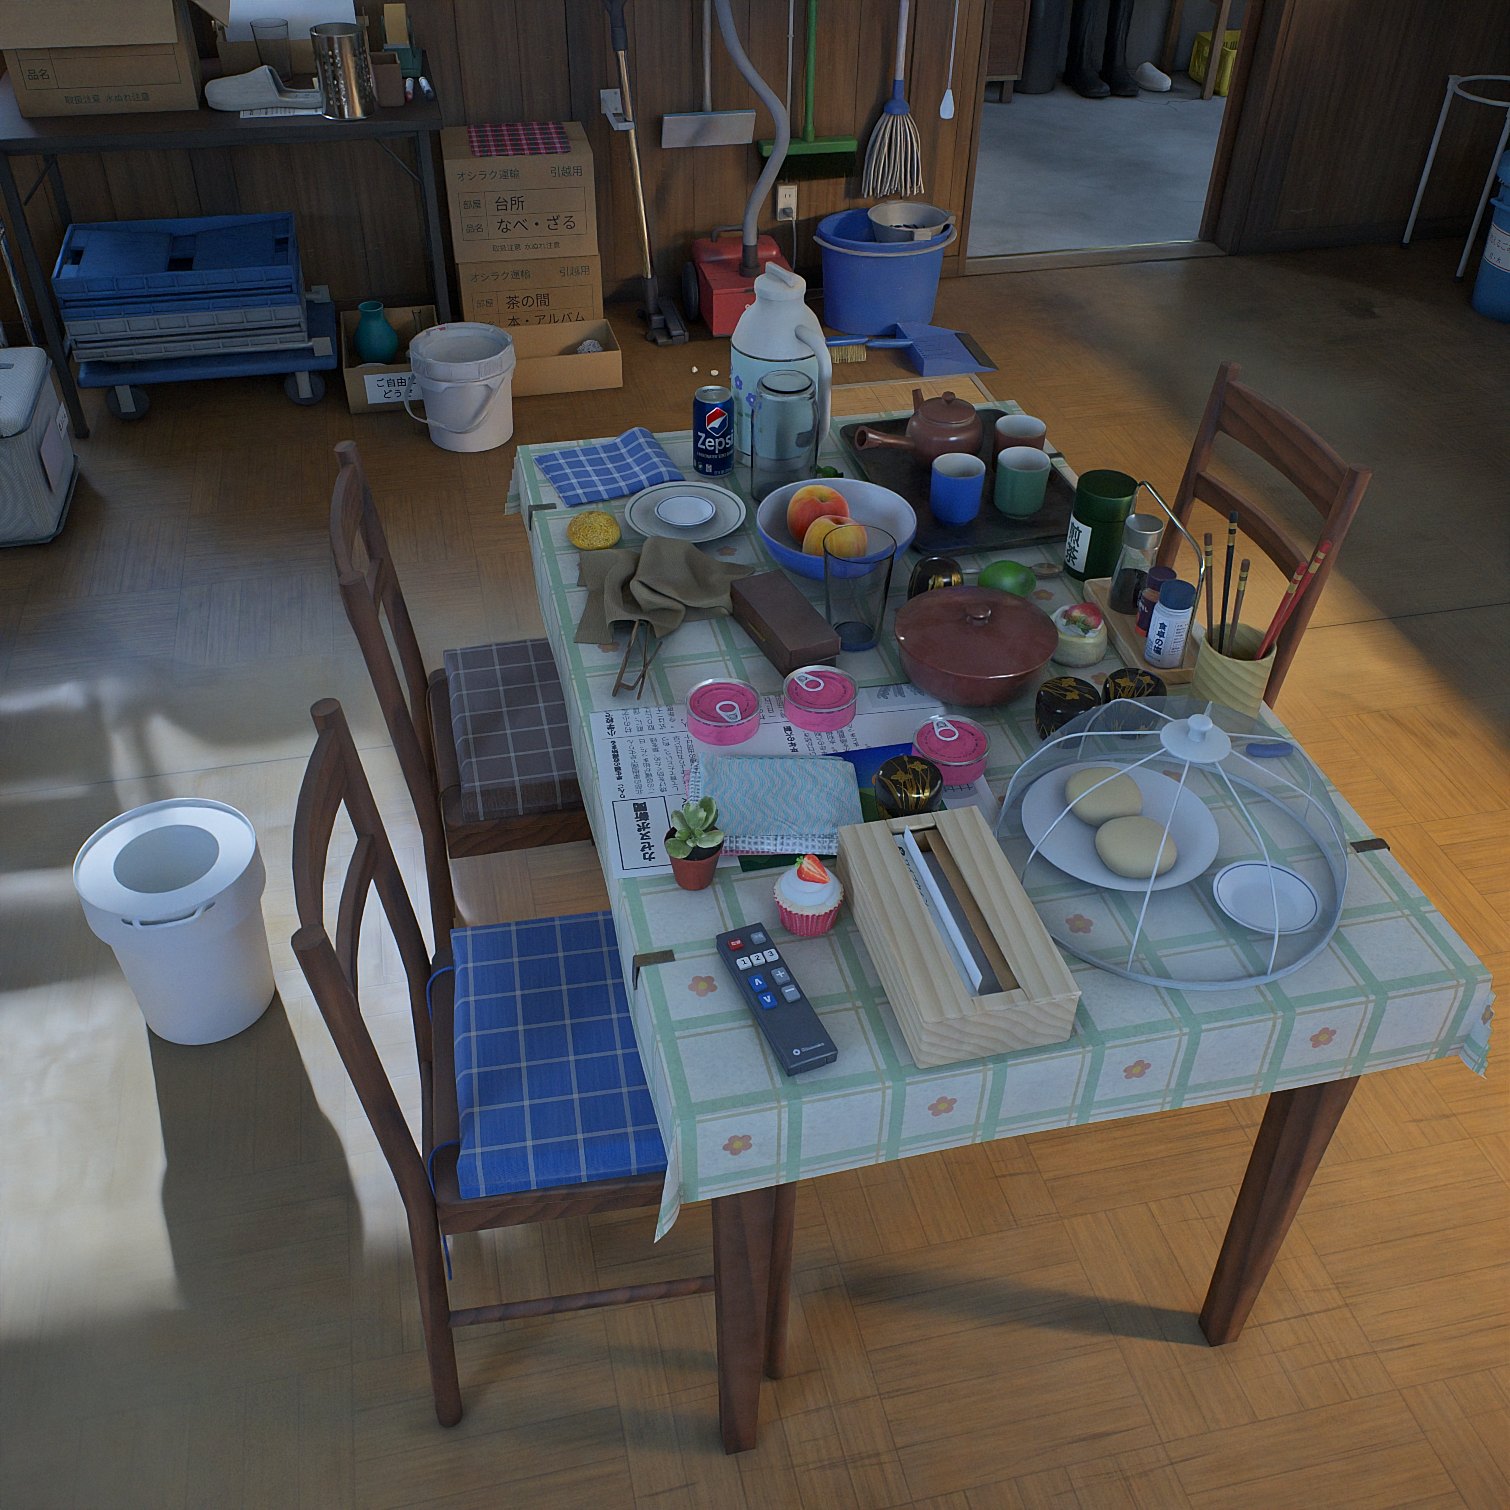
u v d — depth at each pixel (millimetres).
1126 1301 1970
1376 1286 1994
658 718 1723
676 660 1814
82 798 2720
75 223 4064
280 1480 1773
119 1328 1919
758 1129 1309
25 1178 2092
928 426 2137
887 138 4334
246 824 2224
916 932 1371
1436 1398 1875
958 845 1464
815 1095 1307
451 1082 1667
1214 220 4973
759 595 1835
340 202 4184
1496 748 2900
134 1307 1942
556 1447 1807
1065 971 1336
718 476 2166
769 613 1804
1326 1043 1429
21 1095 2202
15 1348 1897
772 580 1862
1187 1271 2006
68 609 3196
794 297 2056
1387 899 1510
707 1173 1329
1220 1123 2195
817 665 1750
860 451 2235
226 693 2974
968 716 1736
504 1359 1893
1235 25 6604
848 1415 1844
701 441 2134
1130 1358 1908
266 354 3851
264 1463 1788
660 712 1732
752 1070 1327
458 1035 1673
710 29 4079
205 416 3907
